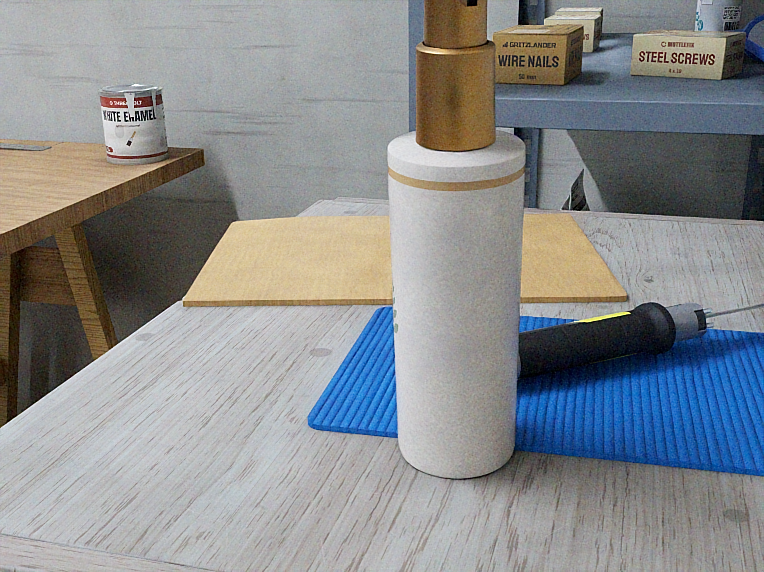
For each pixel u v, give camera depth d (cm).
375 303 61.2
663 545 36.0
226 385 49.9
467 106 34.6
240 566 35.1
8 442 45.1
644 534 36.7
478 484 40.3
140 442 44.2
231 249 72.3
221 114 176.6
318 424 45.0
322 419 45.5
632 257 70.1
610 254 70.8
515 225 36.6
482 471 40.7
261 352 54.1
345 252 70.9
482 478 40.7
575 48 95.3
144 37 175.8
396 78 164.8
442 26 33.8
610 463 41.8
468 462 40.2
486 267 36.3
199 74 175.1
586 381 49.1
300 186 177.0
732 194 155.4
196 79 175.6
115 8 175.5
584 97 83.8
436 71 34.3
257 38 169.6
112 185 146.2
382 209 84.5
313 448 43.4
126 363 52.9
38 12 180.3
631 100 81.7
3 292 189.3
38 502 39.5
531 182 163.0
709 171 155.2
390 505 38.8
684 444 42.7
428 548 36.0
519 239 37.3
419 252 36.4
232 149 178.4
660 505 38.6
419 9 83.8
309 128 172.5
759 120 79.3
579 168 161.0
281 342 55.4
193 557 35.7
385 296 61.5
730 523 37.3
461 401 38.8
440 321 37.3
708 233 75.7
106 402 48.2
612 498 39.1
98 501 39.4
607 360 51.6
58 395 49.8
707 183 155.9
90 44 179.4
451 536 36.7
